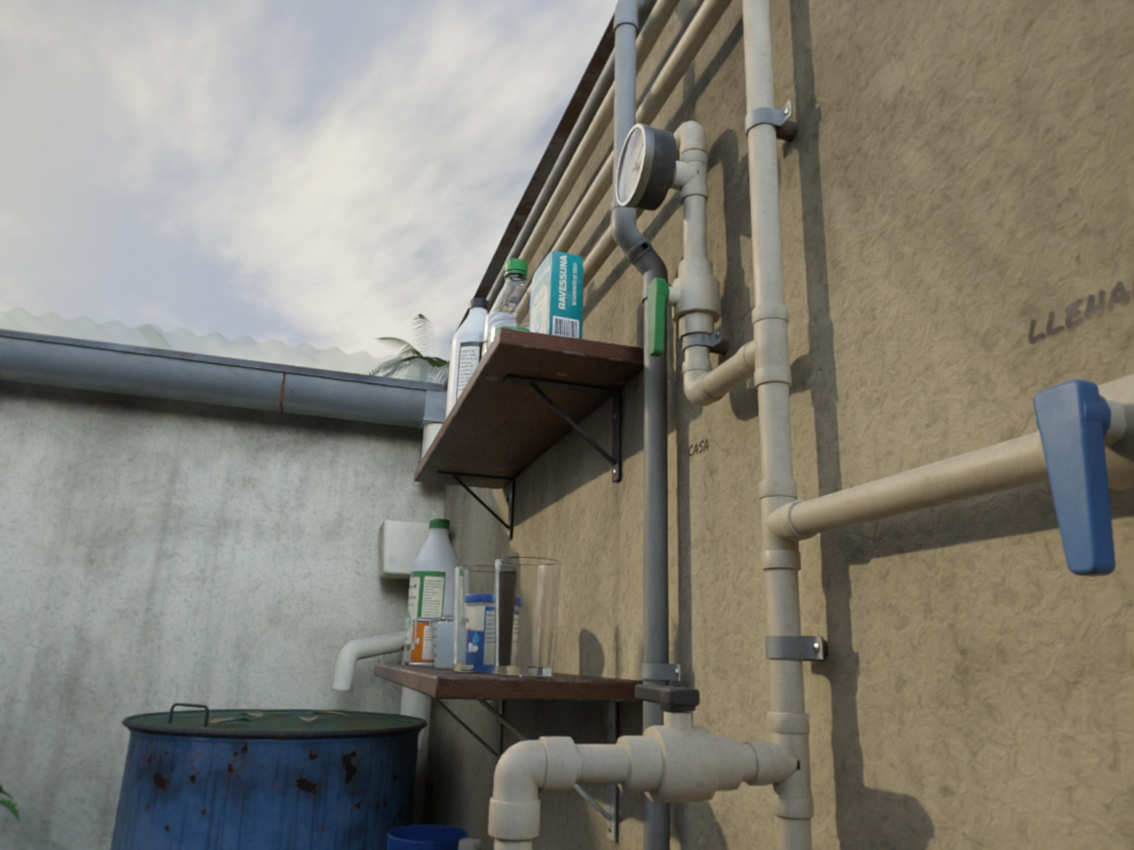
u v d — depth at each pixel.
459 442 1.221
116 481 2.046
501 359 0.875
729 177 0.745
